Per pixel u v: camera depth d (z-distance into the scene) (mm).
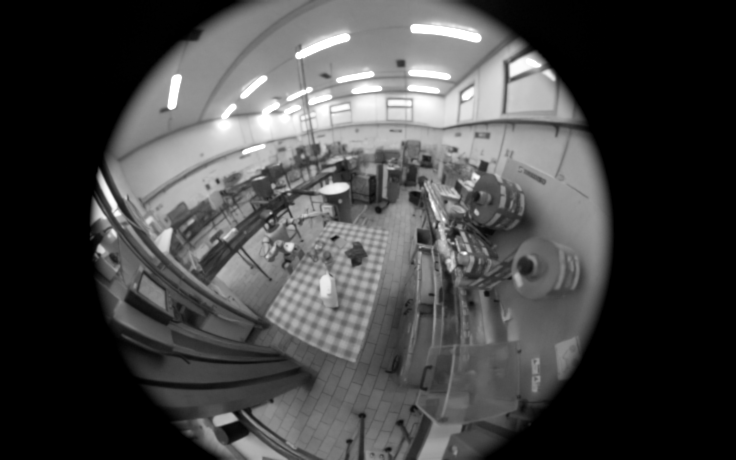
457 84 2066
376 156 7418
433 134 5542
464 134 2967
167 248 375
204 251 1926
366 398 674
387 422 417
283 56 1166
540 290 105
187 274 514
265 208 1967
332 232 1455
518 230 376
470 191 2452
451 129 4002
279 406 516
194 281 571
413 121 5482
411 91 4156
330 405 614
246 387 258
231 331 861
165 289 225
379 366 950
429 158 6413
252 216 1806
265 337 1181
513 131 865
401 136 6415
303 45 956
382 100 5147
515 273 224
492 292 507
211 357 254
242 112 3655
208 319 635
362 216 2987
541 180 183
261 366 544
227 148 4066
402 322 1058
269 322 1352
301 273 1065
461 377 232
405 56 1464
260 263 2180
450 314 600
